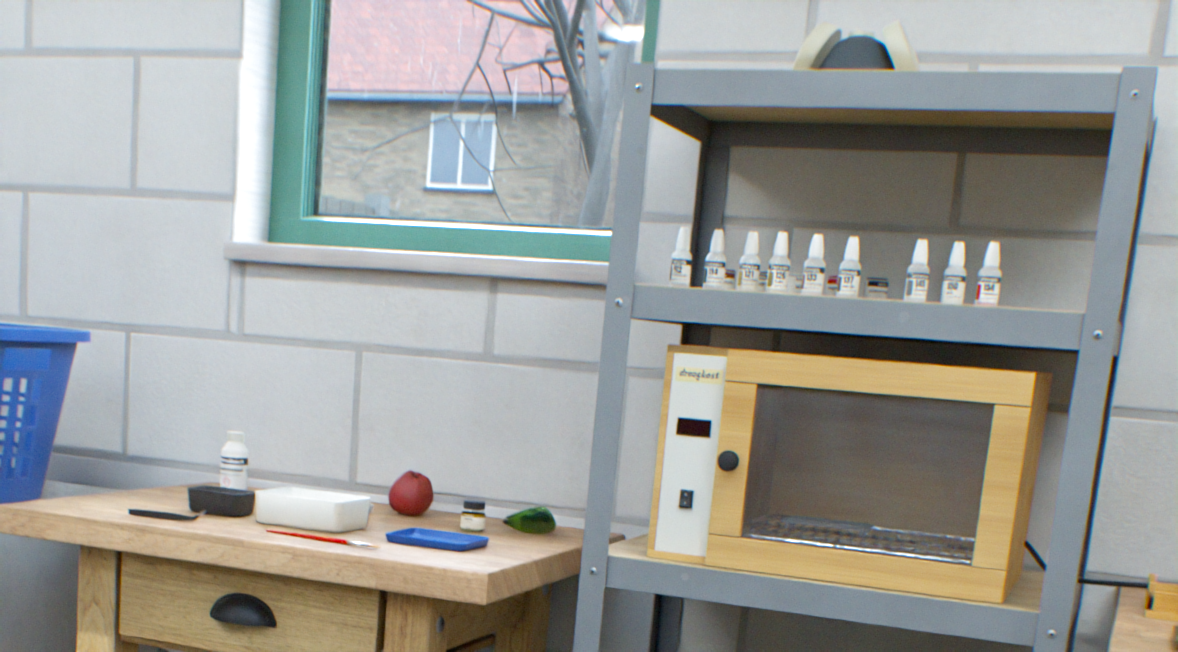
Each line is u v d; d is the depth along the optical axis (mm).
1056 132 2100
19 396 2605
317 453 2628
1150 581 1936
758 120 2234
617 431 2001
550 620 2506
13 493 2459
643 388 2388
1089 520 2161
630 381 2394
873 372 1879
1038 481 2183
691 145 2302
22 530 2202
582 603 2056
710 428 1980
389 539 2131
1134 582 2099
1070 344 1777
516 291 2444
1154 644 1667
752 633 2378
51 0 2697
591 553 2040
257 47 2614
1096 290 1755
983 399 1834
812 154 2236
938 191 2178
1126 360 2116
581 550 2246
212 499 2267
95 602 2242
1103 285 1752
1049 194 2122
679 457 2003
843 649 2327
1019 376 1815
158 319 2710
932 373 1853
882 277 2224
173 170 2652
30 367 2596
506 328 2459
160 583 2190
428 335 2515
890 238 2212
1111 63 2070
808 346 2279
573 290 2407
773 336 2299
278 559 2044
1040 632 1835
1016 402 1821
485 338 2478
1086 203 2106
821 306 1880
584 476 2446
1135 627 1771
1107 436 2140
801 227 2260
